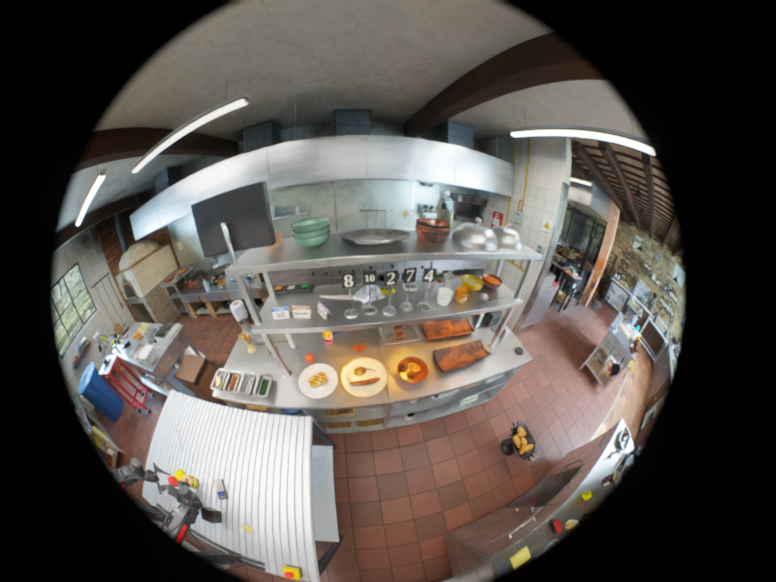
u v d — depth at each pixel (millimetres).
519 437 914
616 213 1199
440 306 881
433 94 1069
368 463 1128
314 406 864
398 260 643
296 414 1113
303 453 621
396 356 1175
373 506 765
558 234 1373
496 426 1244
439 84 861
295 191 2505
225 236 542
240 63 337
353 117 1635
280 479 476
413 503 762
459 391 1227
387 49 485
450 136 1820
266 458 551
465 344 1158
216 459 451
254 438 630
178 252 2563
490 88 526
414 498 803
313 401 890
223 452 507
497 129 1457
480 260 2663
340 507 747
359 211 2775
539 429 1016
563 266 2470
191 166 1783
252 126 1446
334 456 1177
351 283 764
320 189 2551
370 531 545
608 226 1553
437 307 875
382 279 3421
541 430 995
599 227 1853
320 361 1141
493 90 534
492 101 873
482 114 1226
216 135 1282
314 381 966
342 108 1521
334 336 1341
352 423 1349
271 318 816
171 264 2504
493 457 970
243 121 1240
